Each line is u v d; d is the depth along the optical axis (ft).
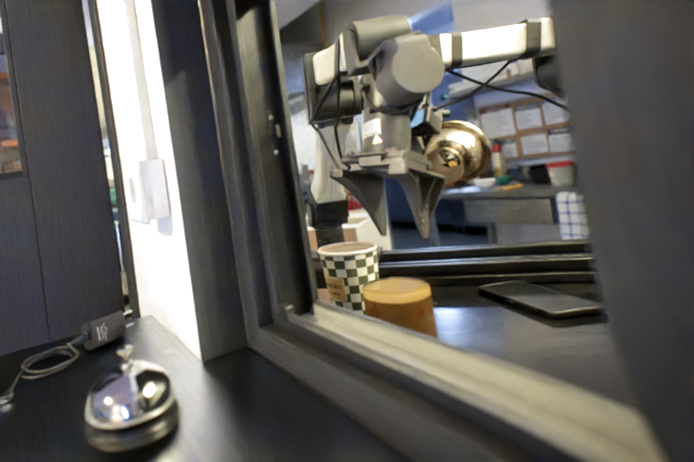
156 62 1.855
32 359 2.088
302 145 16.986
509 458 0.862
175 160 1.779
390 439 1.120
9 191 2.850
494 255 3.078
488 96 10.157
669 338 0.627
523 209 7.663
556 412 0.984
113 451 1.247
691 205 0.587
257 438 1.207
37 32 2.999
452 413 1.014
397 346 1.387
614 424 0.904
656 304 0.628
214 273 1.804
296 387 1.452
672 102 0.587
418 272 2.866
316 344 1.498
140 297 2.761
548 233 9.346
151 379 1.335
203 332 1.767
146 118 2.018
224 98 1.769
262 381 1.526
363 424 1.205
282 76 1.810
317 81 2.642
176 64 1.816
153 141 2.022
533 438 0.862
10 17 2.941
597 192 0.659
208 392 1.505
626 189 0.631
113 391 1.294
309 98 2.718
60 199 2.965
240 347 1.822
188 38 1.846
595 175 0.658
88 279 2.993
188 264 1.769
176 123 1.794
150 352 1.944
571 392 0.950
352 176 1.899
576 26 0.658
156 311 2.405
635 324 0.649
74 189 3.004
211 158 1.841
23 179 2.888
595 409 0.920
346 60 2.010
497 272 2.716
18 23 2.957
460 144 2.109
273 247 1.729
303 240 1.792
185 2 1.854
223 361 1.735
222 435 1.245
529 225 9.676
